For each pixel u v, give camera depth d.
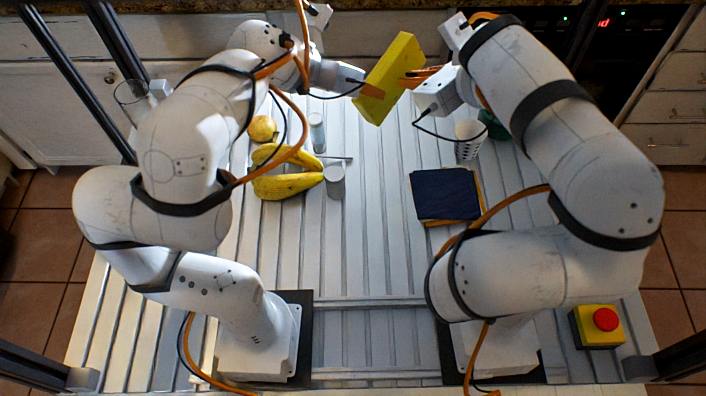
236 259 1.013
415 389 0.859
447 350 0.864
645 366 0.827
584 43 1.110
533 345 0.790
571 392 0.846
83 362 0.908
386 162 1.118
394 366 0.858
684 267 1.768
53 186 2.069
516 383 0.832
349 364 0.883
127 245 0.550
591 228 0.417
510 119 0.491
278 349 0.803
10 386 1.638
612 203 0.398
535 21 1.322
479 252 0.459
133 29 1.369
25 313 1.773
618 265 0.427
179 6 1.269
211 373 0.859
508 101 0.485
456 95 0.664
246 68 0.534
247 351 0.802
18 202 2.033
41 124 1.757
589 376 0.856
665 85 1.500
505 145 1.130
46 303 1.790
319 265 0.988
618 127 1.696
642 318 0.906
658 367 0.837
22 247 1.919
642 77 1.501
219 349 0.806
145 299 0.977
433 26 1.333
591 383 0.851
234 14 1.321
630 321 0.905
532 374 0.837
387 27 1.340
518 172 1.104
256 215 1.057
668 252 1.802
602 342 0.835
